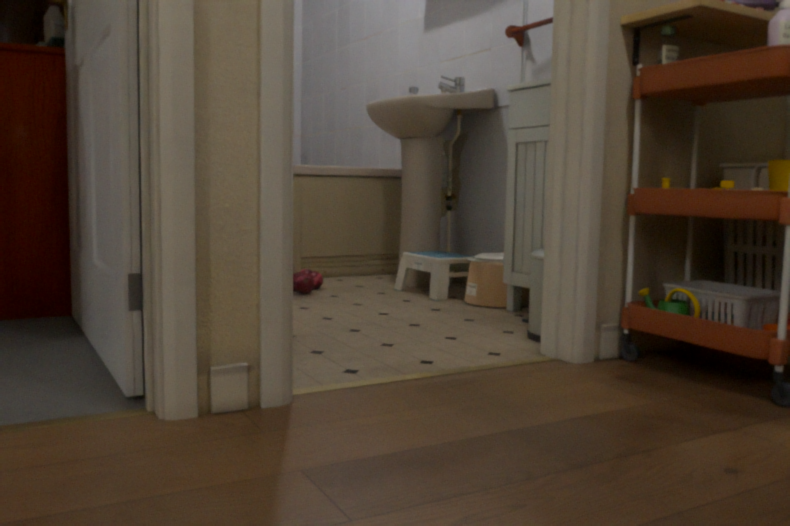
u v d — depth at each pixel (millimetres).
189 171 1298
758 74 1469
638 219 1895
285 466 1124
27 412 1353
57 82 2245
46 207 2266
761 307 1681
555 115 1844
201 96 1310
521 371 1736
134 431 1265
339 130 4494
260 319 1404
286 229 1404
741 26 1770
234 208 1362
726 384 1644
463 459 1167
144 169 1323
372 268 3563
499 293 2638
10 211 2217
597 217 1800
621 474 1114
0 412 1348
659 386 1620
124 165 1376
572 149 1793
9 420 1305
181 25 1265
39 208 2257
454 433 1290
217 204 1345
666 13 1665
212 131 1327
